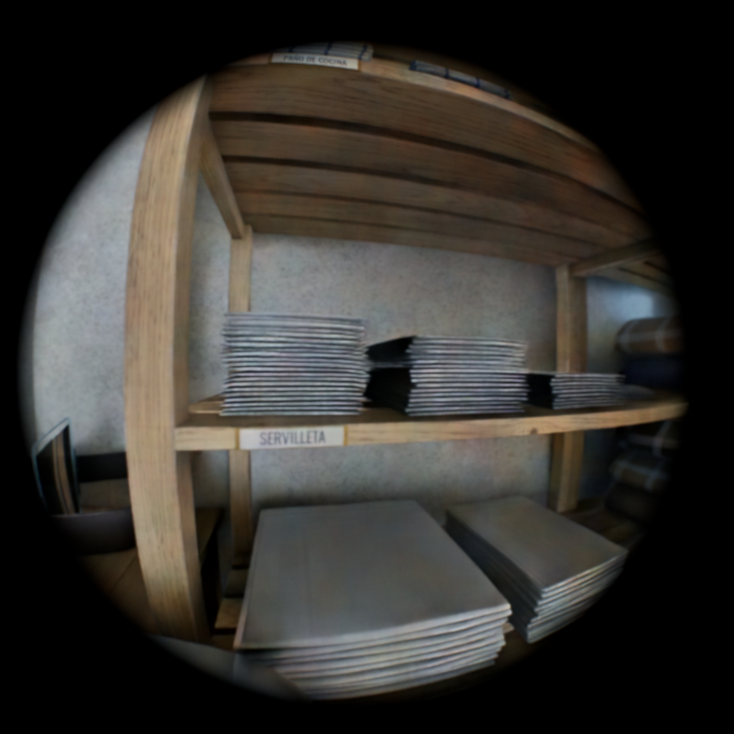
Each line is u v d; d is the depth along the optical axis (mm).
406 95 285
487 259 787
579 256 716
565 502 804
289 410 307
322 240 698
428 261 753
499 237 649
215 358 658
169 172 222
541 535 504
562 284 796
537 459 841
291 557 443
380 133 356
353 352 321
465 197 494
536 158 369
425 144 369
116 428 617
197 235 640
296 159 402
